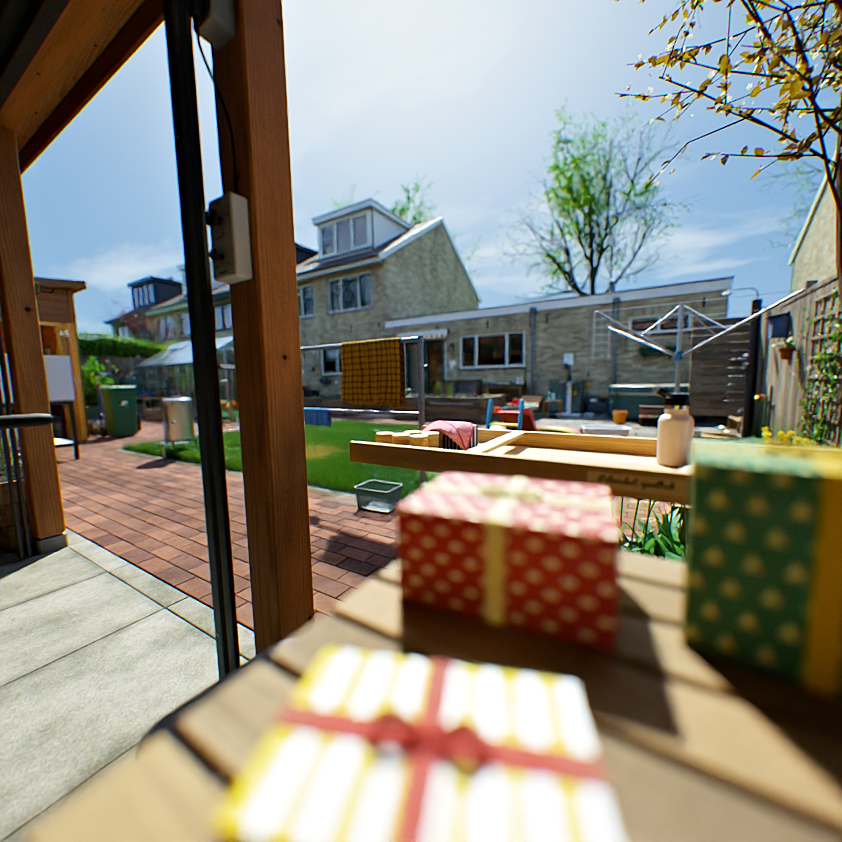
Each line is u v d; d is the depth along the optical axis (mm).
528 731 201
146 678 1196
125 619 1500
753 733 233
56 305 6398
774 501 266
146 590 1710
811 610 259
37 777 898
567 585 311
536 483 445
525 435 1171
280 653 310
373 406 11208
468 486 438
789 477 260
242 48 808
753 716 245
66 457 4980
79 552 2115
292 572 978
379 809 165
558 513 345
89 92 1789
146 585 1752
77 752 958
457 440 1054
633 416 7687
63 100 1954
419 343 2423
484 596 343
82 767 920
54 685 1174
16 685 1177
